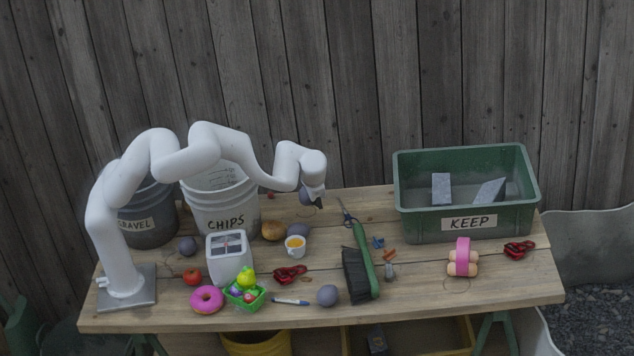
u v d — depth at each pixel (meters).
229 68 2.300
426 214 2.121
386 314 1.955
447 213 2.121
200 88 2.333
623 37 2.286
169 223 2.258
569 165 2.559
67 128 2.383
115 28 2.205
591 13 2.259
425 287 2.030
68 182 2.500
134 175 1.854
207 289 2.023
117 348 2.777
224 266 2.038
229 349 2.275
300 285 2.072
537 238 2.173
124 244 1.991
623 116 2.443
